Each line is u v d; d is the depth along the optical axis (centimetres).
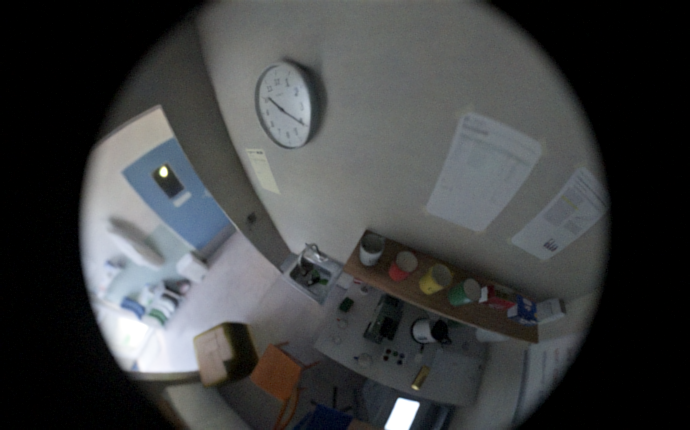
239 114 47.3
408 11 8.3
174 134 36.1
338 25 14.3
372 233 59.8
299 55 22.2
